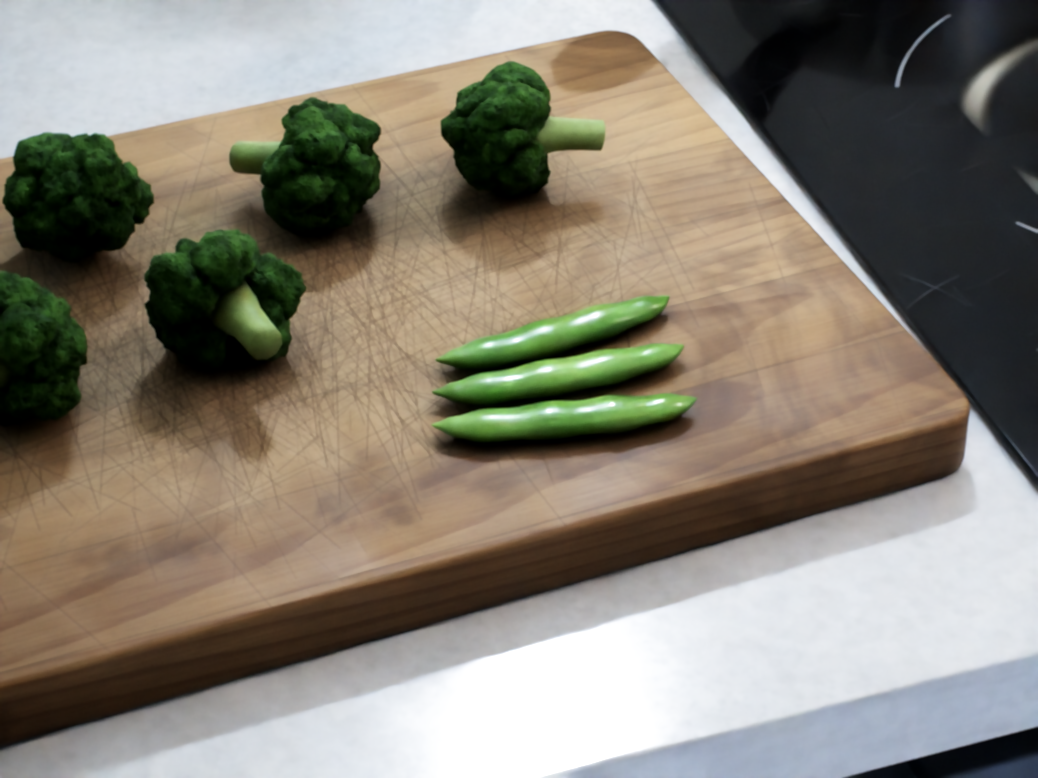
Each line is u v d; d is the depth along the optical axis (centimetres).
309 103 85.8
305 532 75.3
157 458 77.8
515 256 86.1
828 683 73.9
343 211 85.9
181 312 79.1
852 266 89.7
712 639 75.3
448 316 83.5
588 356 80.6
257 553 74.6
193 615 72.5
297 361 81.5
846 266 85.9
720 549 78.3
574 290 84.6
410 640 75.1
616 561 77.1
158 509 76.0
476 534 75.3
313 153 84.5
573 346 81.6
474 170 86.3
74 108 97.0
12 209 83.2
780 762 73.9
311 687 73.6
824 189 92.7
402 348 82.1
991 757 80.8
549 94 87.4
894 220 91.2
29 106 97.0
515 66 87.7
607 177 89.8
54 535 75.1
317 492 76.7
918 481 80.5
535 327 81.6
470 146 86.4
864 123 96.1
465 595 75.4
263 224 87.3
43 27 101.5
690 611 76.2
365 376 81.0
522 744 71.9
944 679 74.3
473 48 100.7
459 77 94.7
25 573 73.8
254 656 73.4
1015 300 87.6
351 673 74.0
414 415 79.5
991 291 88.0
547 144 87.2
